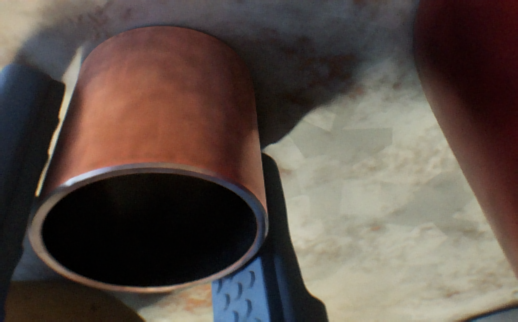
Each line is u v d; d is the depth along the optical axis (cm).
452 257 17.2
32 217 7.2
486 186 7.2
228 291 9.0
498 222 7.0
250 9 9.5
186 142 7.2
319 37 10.2
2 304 5.6
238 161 7.6
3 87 8.0
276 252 9.0
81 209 9.1
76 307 12.2
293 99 11.2
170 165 6.8
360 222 15.0
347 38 10.3
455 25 7.9
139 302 16.5
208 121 7.8
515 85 6.4
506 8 6.9
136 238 9.5
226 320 8.7
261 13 9.6
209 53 9.2
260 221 7.9
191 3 9.2
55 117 8.2
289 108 11.4
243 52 10.2
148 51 8.7
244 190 7.4
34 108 8.0
